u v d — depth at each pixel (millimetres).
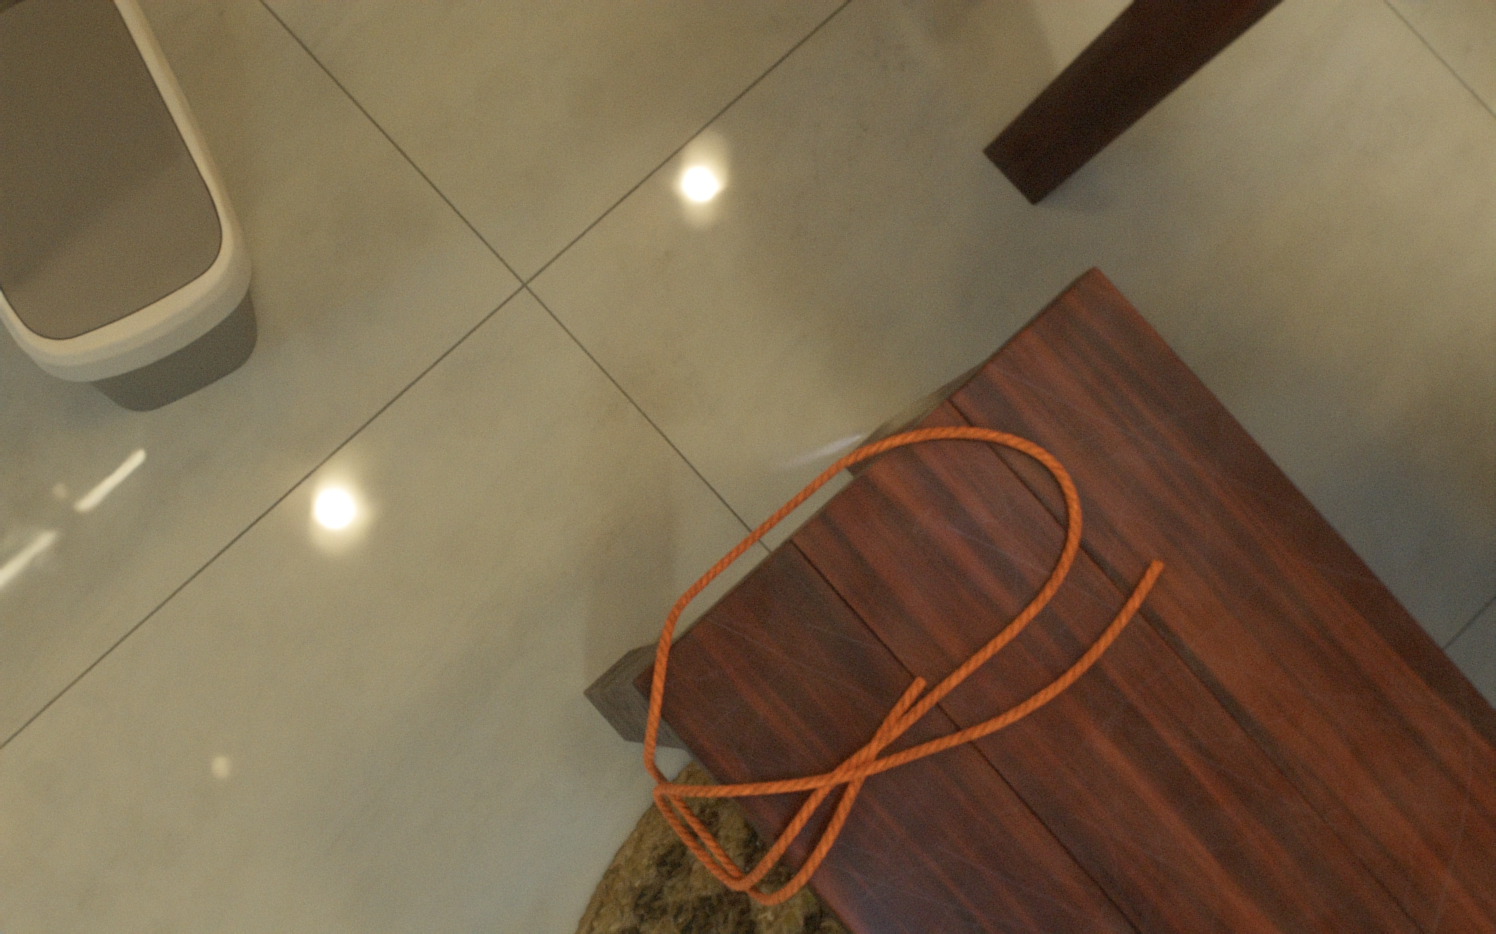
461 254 1440
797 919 1379
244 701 1400
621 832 1391
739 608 959
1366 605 962
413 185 1446
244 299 1269
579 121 1452
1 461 1419
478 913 1384
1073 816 949
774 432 1426
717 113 1454
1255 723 955
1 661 1402
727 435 1425
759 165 1450
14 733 1397
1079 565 963
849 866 945
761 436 1425
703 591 1412
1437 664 959
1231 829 948
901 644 958
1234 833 948
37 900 1382
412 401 1426
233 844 1388
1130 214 1448
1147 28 1142
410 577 1411
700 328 1435
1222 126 1457
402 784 1394
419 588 1410
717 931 1377
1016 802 949
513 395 1428
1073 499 961
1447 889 946
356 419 1425
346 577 1411
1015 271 1442
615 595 1411
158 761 1394
